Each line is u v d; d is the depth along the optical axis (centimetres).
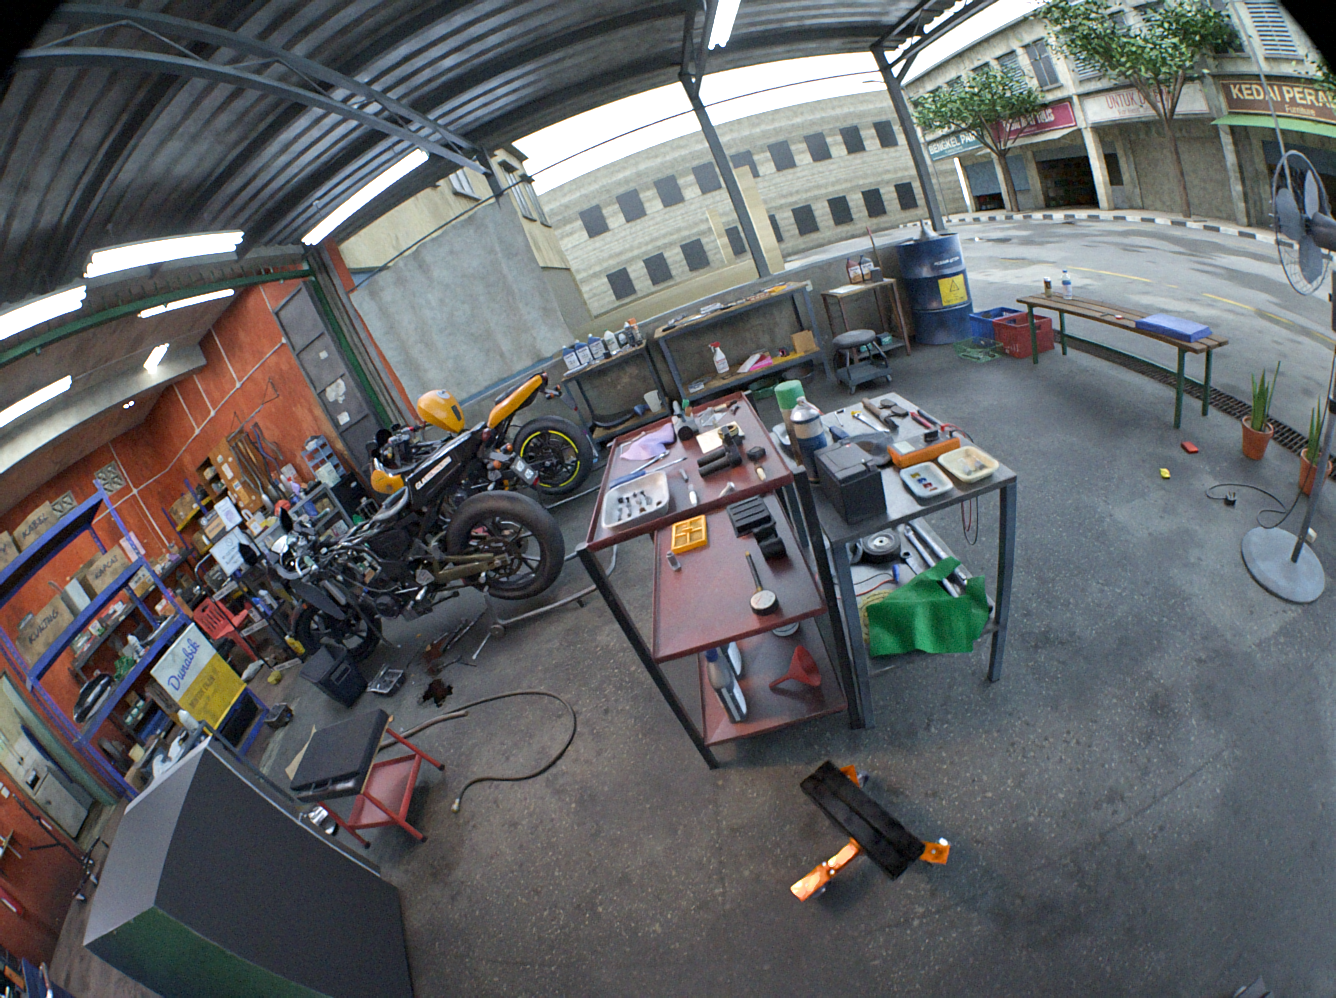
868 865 88.2
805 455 100.3
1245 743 52.5
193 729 137.4
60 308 84.5
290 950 61.6
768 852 100.9
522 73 218.0
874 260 351.7
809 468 101.8
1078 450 168.3
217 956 44.3
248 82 69.2
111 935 28.5
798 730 127.6
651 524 84.8
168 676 187.8
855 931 76.7
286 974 54.9
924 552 128.9
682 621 112.3
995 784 89.0
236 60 70.8
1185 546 103.6
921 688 120.9
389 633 286.8
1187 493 117.2
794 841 100.8
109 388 233.9
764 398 375.0
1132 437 156.4
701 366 406.8
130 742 284.5
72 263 83.8
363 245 412.1
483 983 87.8
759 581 111.1
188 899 45.7
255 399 396.7
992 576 140.3
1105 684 91.3
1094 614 108.6
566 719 166.0
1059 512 146.9
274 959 55.3
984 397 240.9
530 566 236.3
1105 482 145.7
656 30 205.3
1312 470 67.8
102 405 226.5
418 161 245.4
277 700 274.1
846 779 87.0
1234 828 41.9
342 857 105.2
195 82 63.4
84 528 169.8
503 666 208.1
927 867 81.6
